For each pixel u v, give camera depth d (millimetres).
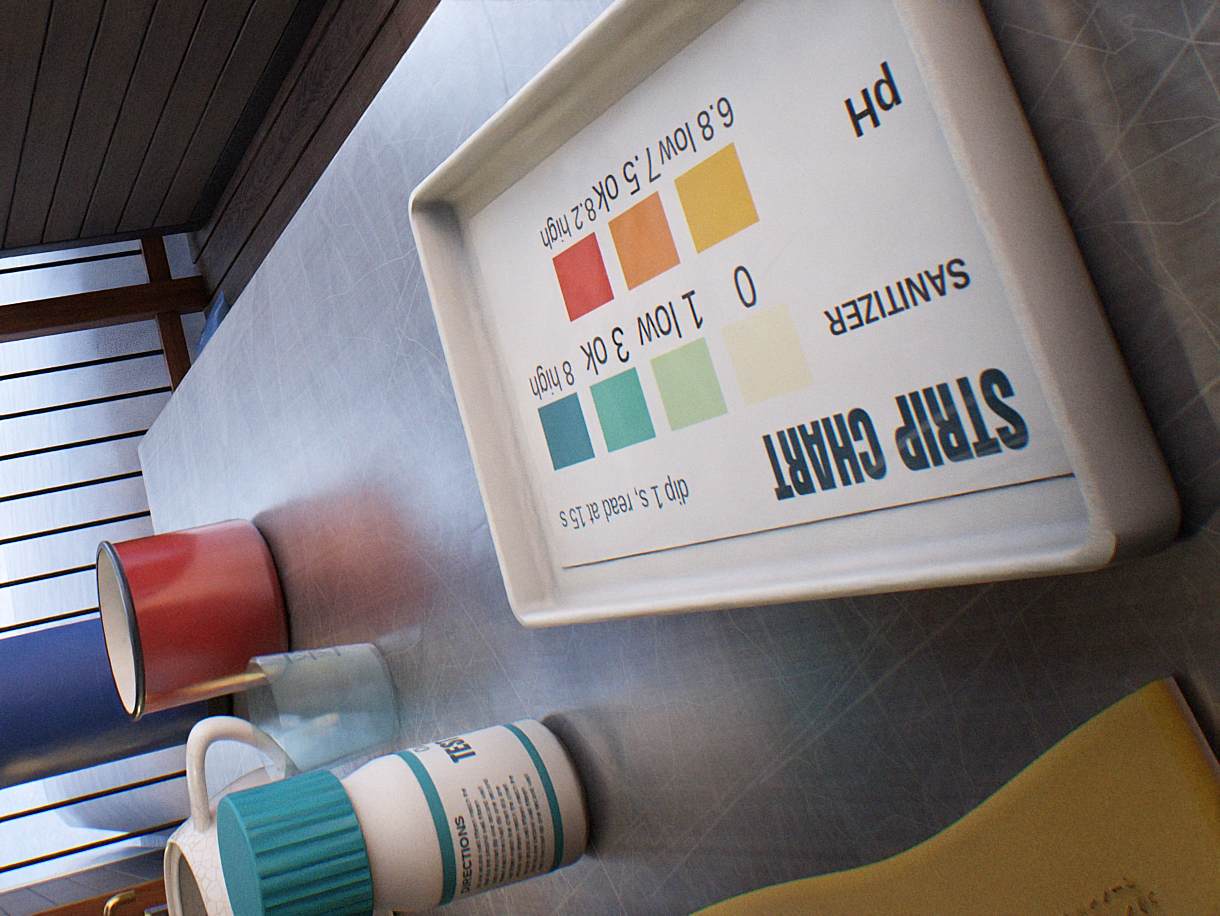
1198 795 228
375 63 2826
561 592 428
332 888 407
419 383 522
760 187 314
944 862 285
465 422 446
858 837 317
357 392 585
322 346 620
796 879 339
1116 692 246
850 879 313
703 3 327
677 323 352
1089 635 250
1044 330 232
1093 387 231
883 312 283
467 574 502
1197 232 221
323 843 411
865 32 278
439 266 461
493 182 438
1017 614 265
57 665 835
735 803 361
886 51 273
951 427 269
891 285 280
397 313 534
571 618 395
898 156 274
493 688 493
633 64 357
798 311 307
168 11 2905
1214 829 225
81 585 4548
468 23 449
